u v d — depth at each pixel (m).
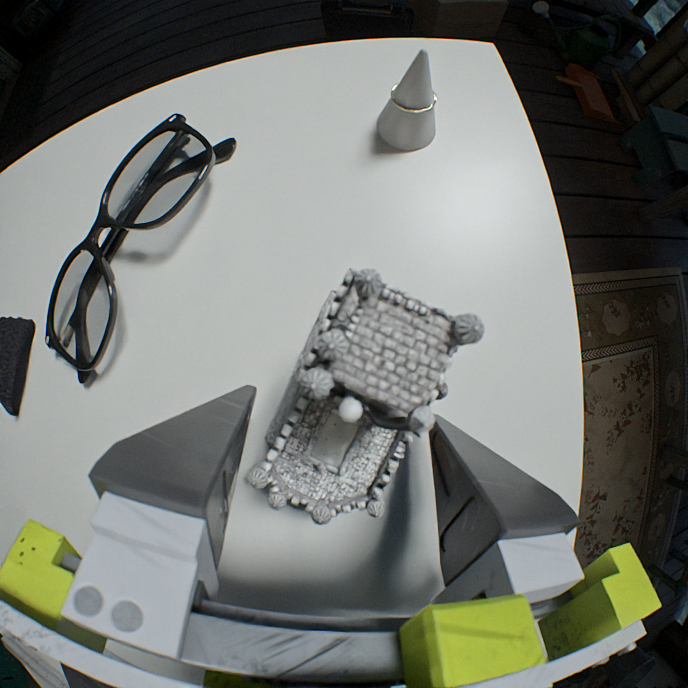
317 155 0.136
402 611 0.135
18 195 0.143
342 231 0.136
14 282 0.142
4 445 0.143
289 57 0.137
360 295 0.062
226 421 0.084
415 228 0.135
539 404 0.133
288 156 0.137
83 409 0.140
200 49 0.896
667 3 1.562
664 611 0.828
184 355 0.138
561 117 0.857
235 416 0.088
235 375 0.137
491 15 0.741
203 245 0.138
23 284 0.142
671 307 0.836
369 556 0.136
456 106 0.134
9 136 0.925
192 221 0.138
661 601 0.831
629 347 0.844
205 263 0.138
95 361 0.123
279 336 0.137
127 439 0.064
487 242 0.134
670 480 0.812
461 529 0.079
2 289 0.143
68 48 0.929
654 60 0.622
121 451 0.059
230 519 0.138
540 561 0.057
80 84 0.917
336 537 0.136
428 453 0.135
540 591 0.052
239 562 0.138
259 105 0.137
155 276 0.139
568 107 0.855
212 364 0.138
